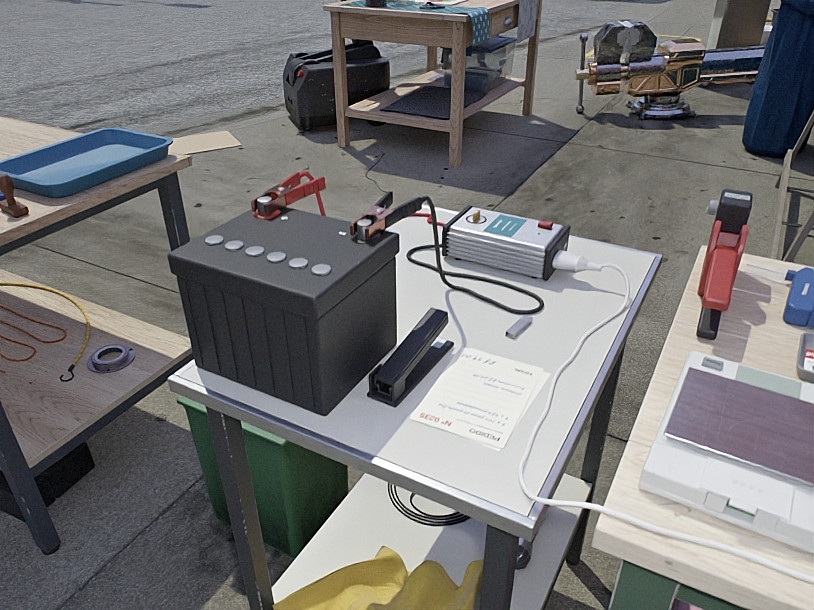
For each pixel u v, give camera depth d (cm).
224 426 80.2
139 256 259.8
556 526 115.9
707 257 81.1
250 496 89.1
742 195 85.8
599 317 87.2
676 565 52.0
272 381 71.6
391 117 350.2
